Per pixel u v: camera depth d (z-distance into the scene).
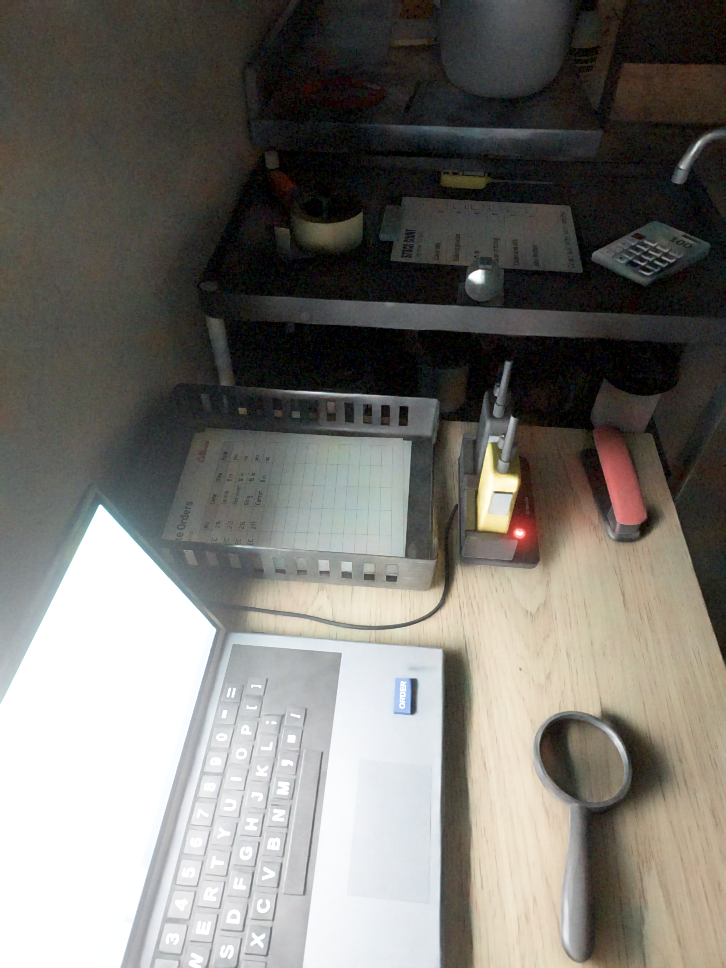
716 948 0.487
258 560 0.715
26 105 0.536
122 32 0.692
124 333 0.738
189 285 0.938
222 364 0.929
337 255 0.949
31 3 0.536
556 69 1.231
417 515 0.763
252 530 0.744
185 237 0.910
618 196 1.085
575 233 0.989
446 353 1.059
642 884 0.514
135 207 0.746
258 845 0.515
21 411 0.553
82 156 0.626
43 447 0.590
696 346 2.231
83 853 0.432
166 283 0.852
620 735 0.592
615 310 0.852
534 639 0.657
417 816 0.530
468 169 1.150
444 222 1.011
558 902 0.505
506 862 0.523
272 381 1.300
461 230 0.993
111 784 0.464
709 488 1.783
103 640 0.476
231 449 0.834
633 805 0.552
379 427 0.854
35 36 0.543
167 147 0.828
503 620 0.672
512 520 0.699
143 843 0.487
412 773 0.553
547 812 0.548
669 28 3.292
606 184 1.117
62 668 0.436
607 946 0.487
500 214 1.030
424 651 0.630
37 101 0.550
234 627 0.665
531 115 1.201
